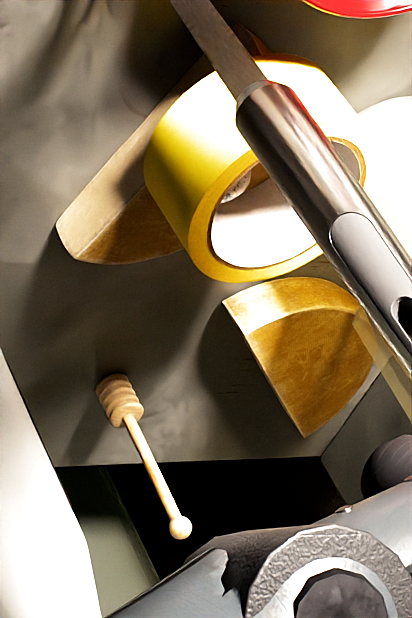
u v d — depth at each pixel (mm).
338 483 967
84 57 649
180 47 668
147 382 843
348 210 444
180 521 762
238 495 1187
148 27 652
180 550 1244
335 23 698
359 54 720
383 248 434
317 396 875
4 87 642
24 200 697
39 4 618
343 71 724
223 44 511
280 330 808
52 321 769
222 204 709
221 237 687
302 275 831
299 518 1117
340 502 1077
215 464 1206
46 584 641
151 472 786
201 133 634
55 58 643
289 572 155
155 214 701
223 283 806
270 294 808
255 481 1170
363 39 714
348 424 961
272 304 803
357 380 884
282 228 700
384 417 933
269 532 163
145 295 786
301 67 654
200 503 1222
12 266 727
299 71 650
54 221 716
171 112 648
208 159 628
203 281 798
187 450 912
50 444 847
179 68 677
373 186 679
